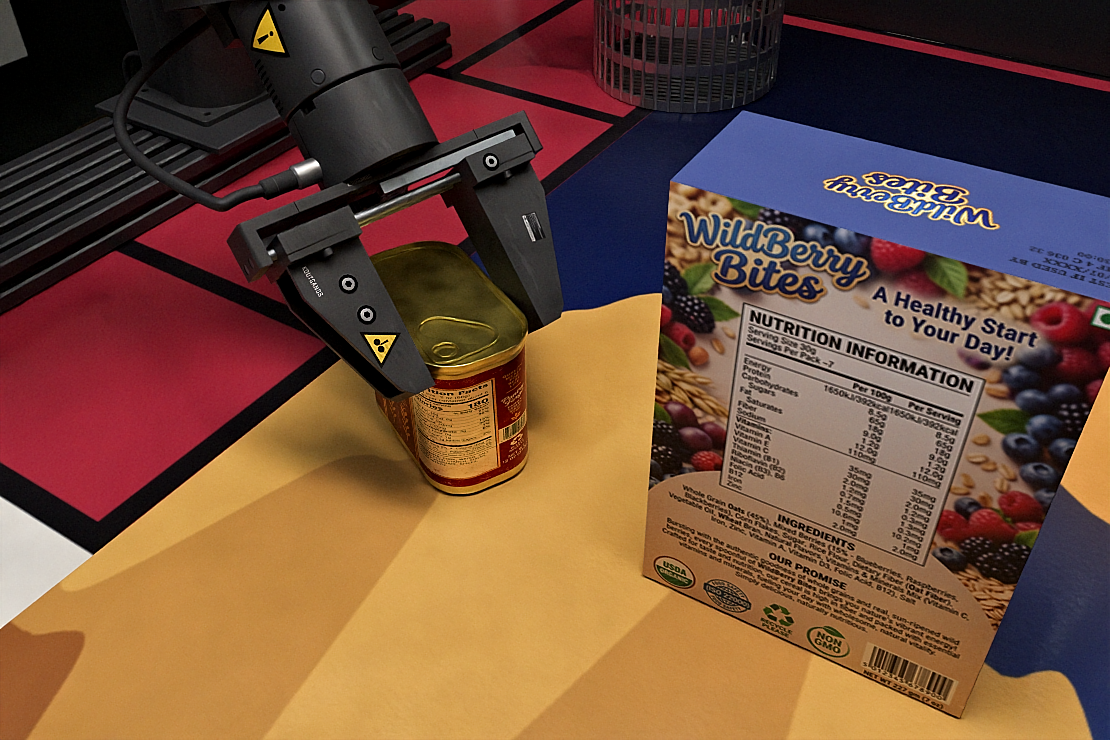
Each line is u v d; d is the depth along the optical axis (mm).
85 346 602
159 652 438
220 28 472
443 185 474
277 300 635
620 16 803
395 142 443
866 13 951
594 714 413
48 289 647
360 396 564
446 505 501
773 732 407
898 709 414
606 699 419
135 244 686
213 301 635
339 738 407
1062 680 423
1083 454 524
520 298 484
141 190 682
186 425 549
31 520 498
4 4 1515
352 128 440
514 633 444
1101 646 436
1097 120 808
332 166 446
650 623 447
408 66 872
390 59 454
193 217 712
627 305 626
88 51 2333
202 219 709
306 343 602
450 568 471
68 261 653
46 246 636
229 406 560
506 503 502
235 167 744
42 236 638
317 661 434
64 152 722
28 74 2235
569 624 447
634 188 734
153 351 598
